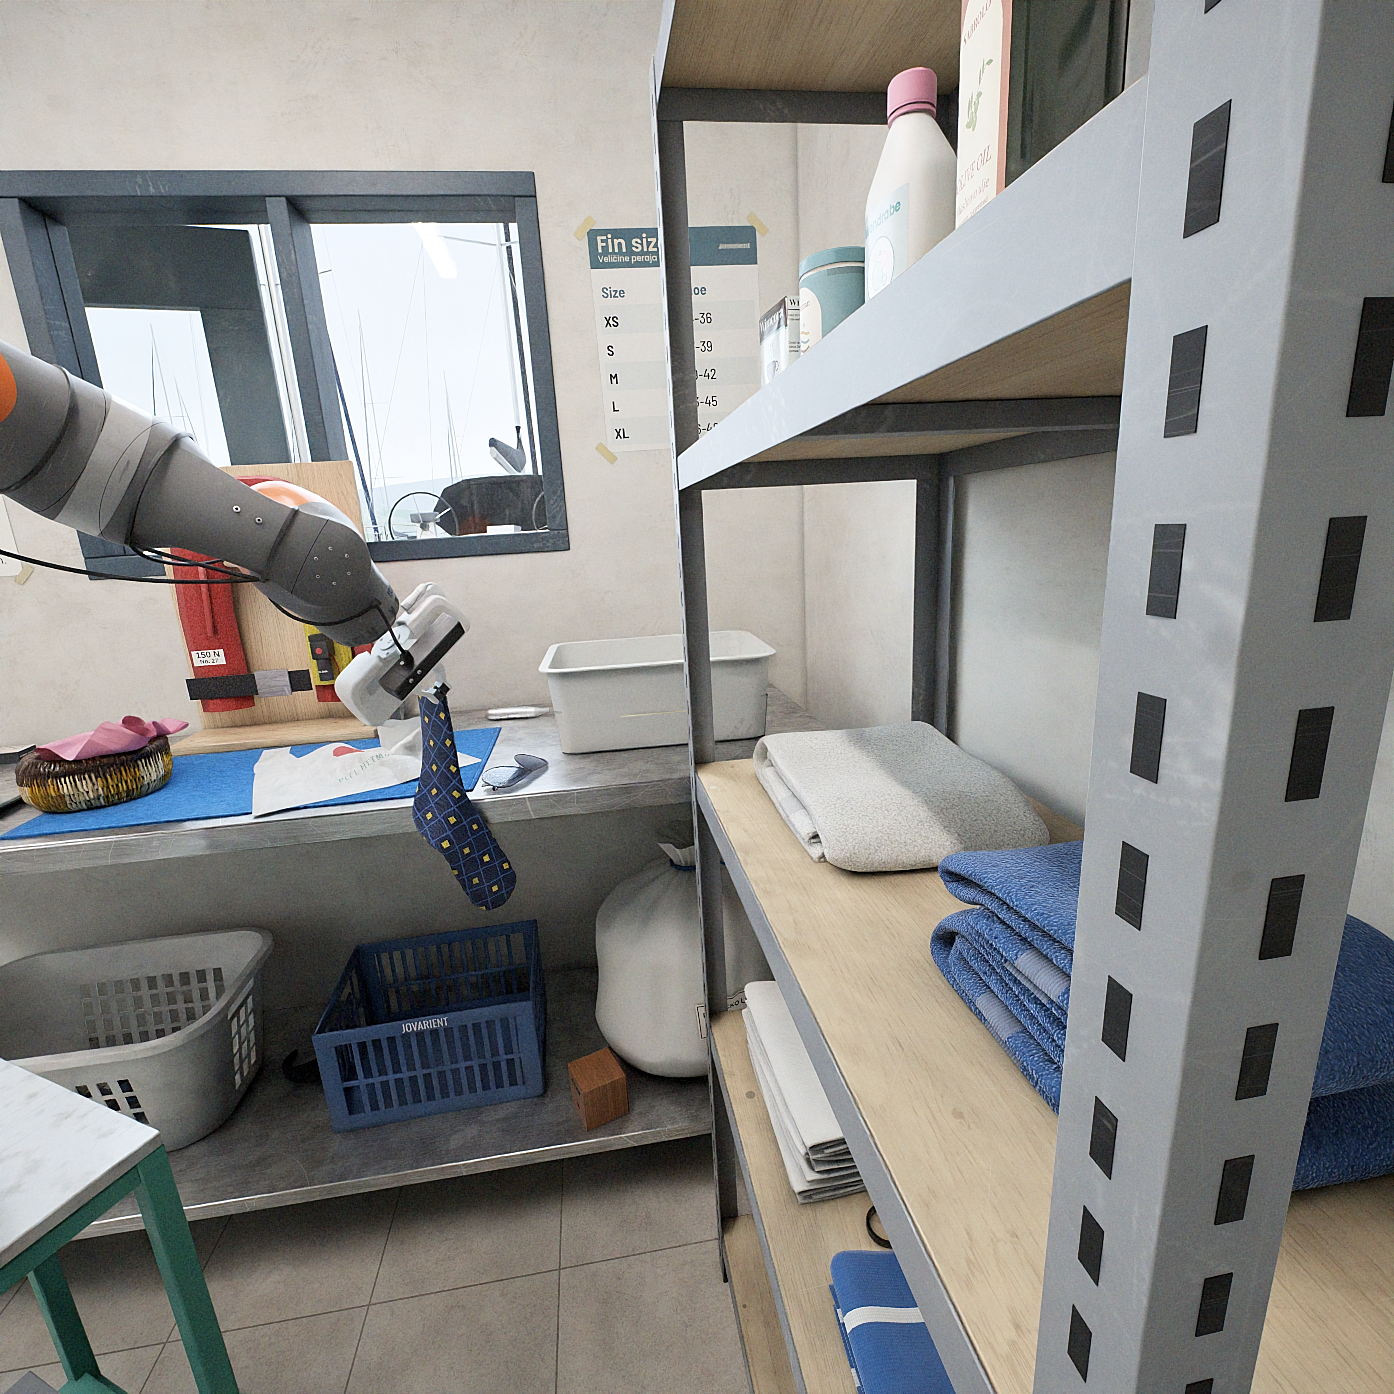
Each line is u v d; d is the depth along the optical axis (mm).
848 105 844
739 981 1361
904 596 1151
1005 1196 346
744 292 1505
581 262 1447
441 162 1370
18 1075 773
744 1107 930
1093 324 323
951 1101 404
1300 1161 332
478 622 1585
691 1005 1327
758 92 827
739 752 1205
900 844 660
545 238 1427
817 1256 734
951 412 520
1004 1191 348
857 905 616
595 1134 1287
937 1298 313
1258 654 136
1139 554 158
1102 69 327
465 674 1607
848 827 669
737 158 1444
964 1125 388
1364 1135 339
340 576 778
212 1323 743
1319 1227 321
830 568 1487
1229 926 151
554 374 1488
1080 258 171
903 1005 486
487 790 1092
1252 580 132
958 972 491
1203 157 133
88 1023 1667
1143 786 163
